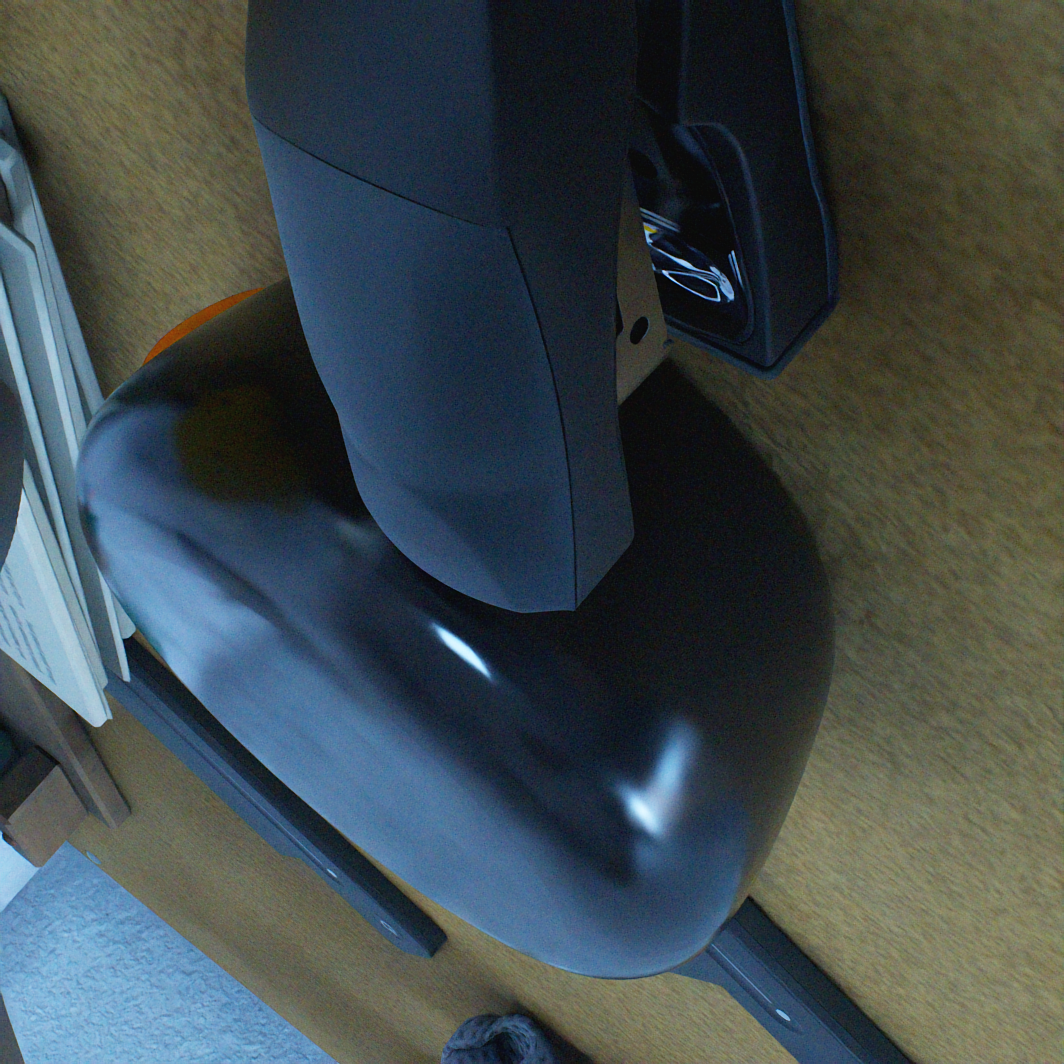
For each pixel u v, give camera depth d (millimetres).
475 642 303
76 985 1300
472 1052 791
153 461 324
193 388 326
